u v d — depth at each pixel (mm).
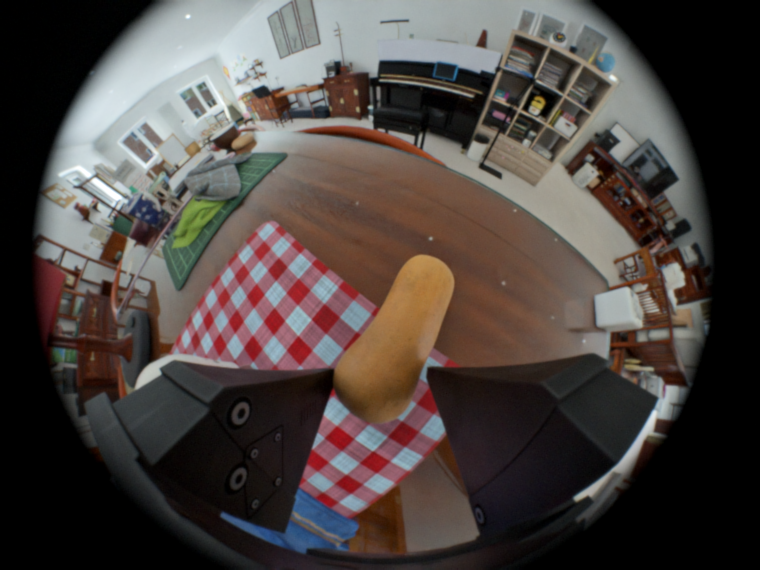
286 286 150
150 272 185
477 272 153
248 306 142
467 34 586
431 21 599
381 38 967
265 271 158
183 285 166
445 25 589
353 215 190
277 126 2465
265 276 156
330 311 138
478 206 189
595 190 1292
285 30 946
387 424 96
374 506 58
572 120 549
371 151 251
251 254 169
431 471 75
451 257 161
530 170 1257
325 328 132
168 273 178
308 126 2203
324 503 55
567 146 747
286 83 2073
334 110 2119
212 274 170
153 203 220
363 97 1803
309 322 135
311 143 286
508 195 1282
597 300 105
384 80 1225
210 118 2667
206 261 180
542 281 141
